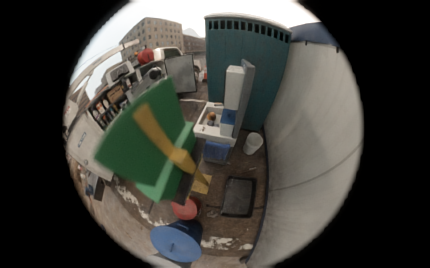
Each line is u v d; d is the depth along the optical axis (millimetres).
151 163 171
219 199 1061
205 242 494
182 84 2045
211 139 907
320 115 348
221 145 821
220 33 670
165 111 207
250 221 735
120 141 89
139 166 132
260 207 881
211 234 621
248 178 1171
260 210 843
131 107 106
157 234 248
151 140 171
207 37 735
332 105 193
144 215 657
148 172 158
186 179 350
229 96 544
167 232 304
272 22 313
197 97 3045
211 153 981
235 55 874
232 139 822
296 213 248
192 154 439
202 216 858
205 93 3245
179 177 335
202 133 870
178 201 274
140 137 137
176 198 283
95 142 405
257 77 1025
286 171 717
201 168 1425
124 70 337
